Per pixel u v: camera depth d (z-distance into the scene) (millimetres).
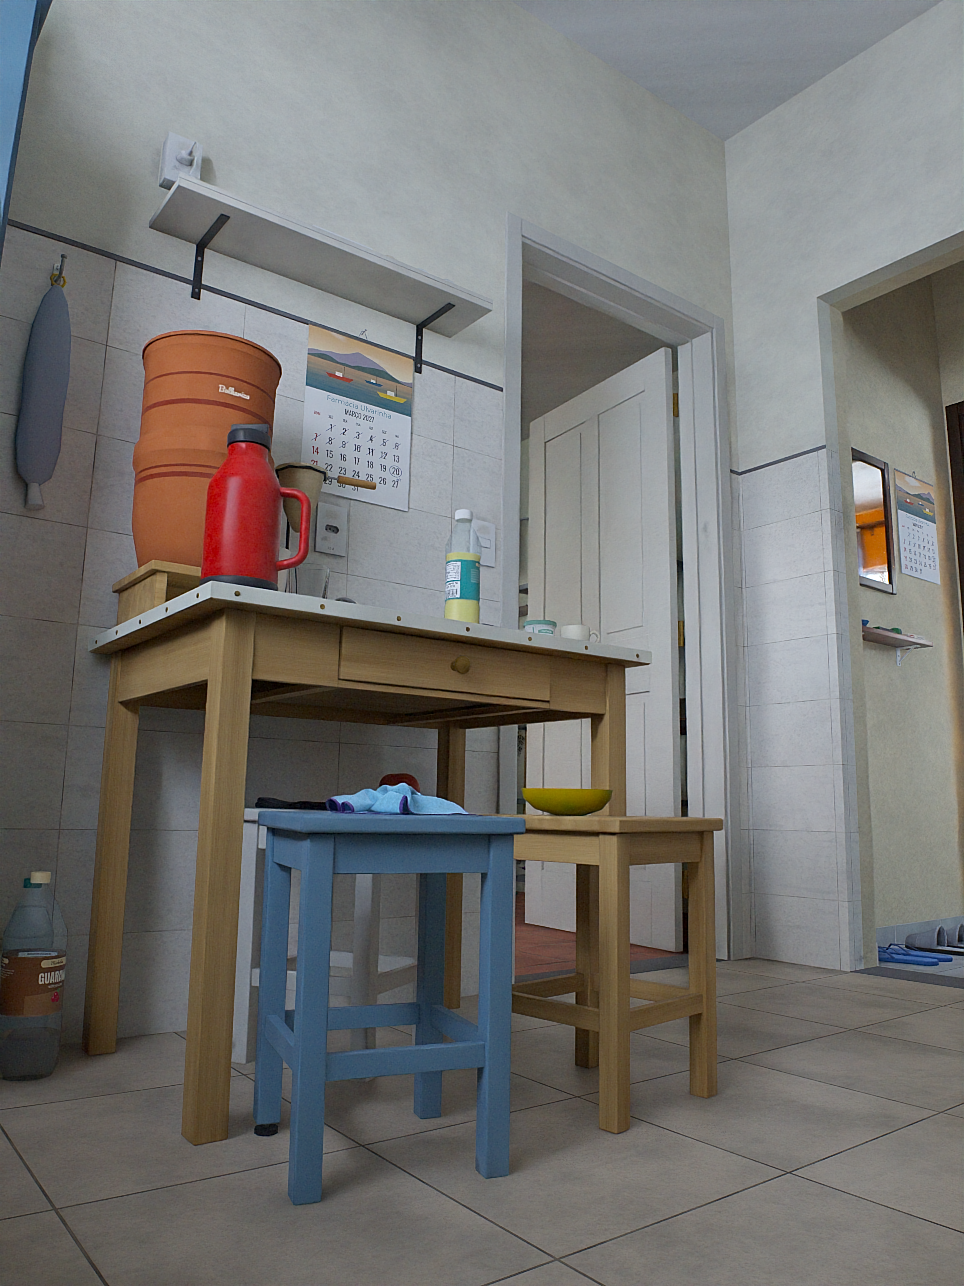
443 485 2443
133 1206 1041
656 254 3116
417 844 1190
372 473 2304
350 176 2391
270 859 1345
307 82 2347
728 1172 1181
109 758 1749
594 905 1716
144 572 1676
